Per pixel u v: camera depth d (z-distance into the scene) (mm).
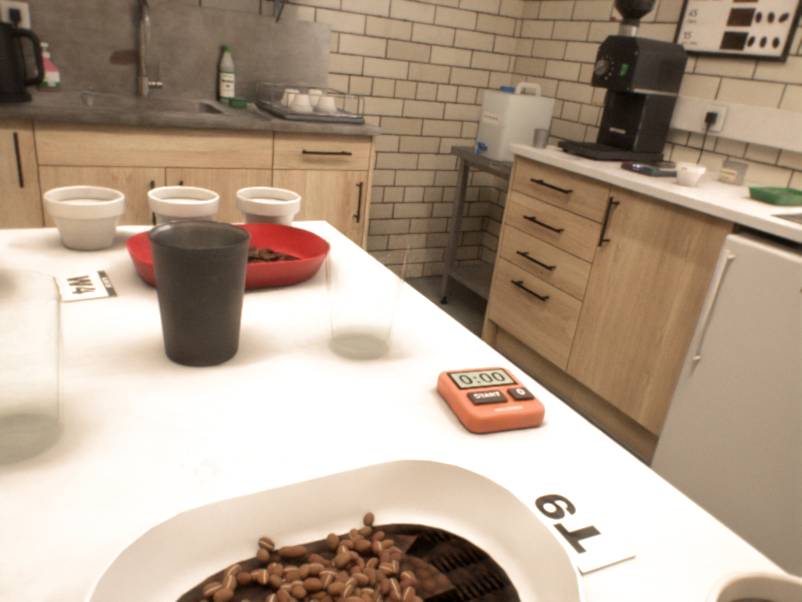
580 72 2834
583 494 417
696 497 1763
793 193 1859
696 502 1765
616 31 2635
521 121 2549
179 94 2529
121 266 703
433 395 516
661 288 1869
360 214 2527
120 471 386
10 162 1880
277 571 308
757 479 1597
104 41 2334
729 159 2241
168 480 383
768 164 2119
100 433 418
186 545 313
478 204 3495
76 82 2343
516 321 2498
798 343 1476
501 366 579
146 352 527
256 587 308
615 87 2188
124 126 1989
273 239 804
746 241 1572
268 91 2693
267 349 557
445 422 480
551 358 2332
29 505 351
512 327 2524
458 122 3222
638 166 2029
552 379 2433
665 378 1885
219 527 323
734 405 1635
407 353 582
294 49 2676
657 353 1903
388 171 3139
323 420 463
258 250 775
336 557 317
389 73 2935
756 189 1763
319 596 299
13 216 1940
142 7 2159
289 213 821
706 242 1723
